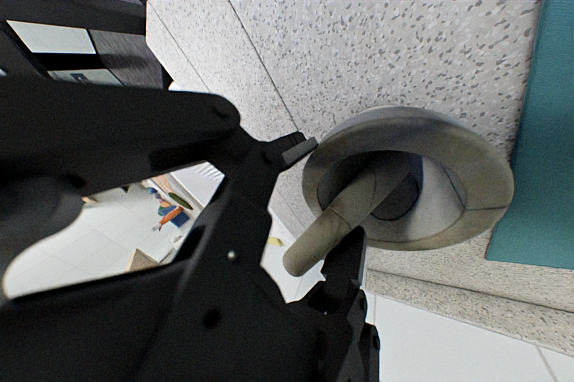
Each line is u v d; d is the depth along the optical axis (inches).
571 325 5.62
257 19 4.76
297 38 4.63
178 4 5.60
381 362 8.05
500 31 2.79
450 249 7.03
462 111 3.86
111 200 54.15
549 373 5.34
